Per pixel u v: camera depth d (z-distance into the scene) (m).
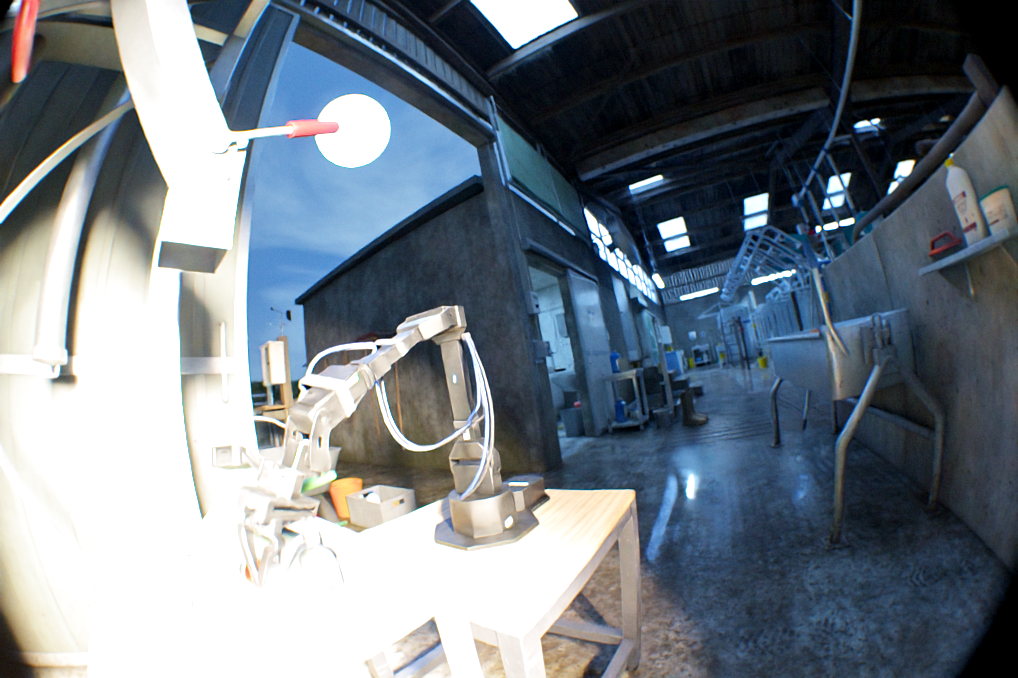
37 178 0.220
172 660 0.117
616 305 6.326
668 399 3.969
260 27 1.212
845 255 1.257
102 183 0.649
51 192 0.455
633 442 3.310
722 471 1.842
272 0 1.254
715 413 3.653
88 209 0.611
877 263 0.923
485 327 3.363
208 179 0.322
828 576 0.565
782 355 1.587
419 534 0.632
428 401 3.796
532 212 3.862
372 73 2.159
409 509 2.076
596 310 4.901
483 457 0.513
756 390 4.305
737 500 1.386
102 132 0.456
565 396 6.800
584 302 4.503
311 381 0.403
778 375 1.765
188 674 0.110
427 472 3.571
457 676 0.300
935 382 0.547
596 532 0.522
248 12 0.537
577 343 4.248
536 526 0.598
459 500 0.599
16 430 0.318
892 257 0.778
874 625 0.263
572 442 3.987
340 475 3.790
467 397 0.648
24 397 0.371
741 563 0.884
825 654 0.306
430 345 3.792
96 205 0.638
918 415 0.666
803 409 2.489
